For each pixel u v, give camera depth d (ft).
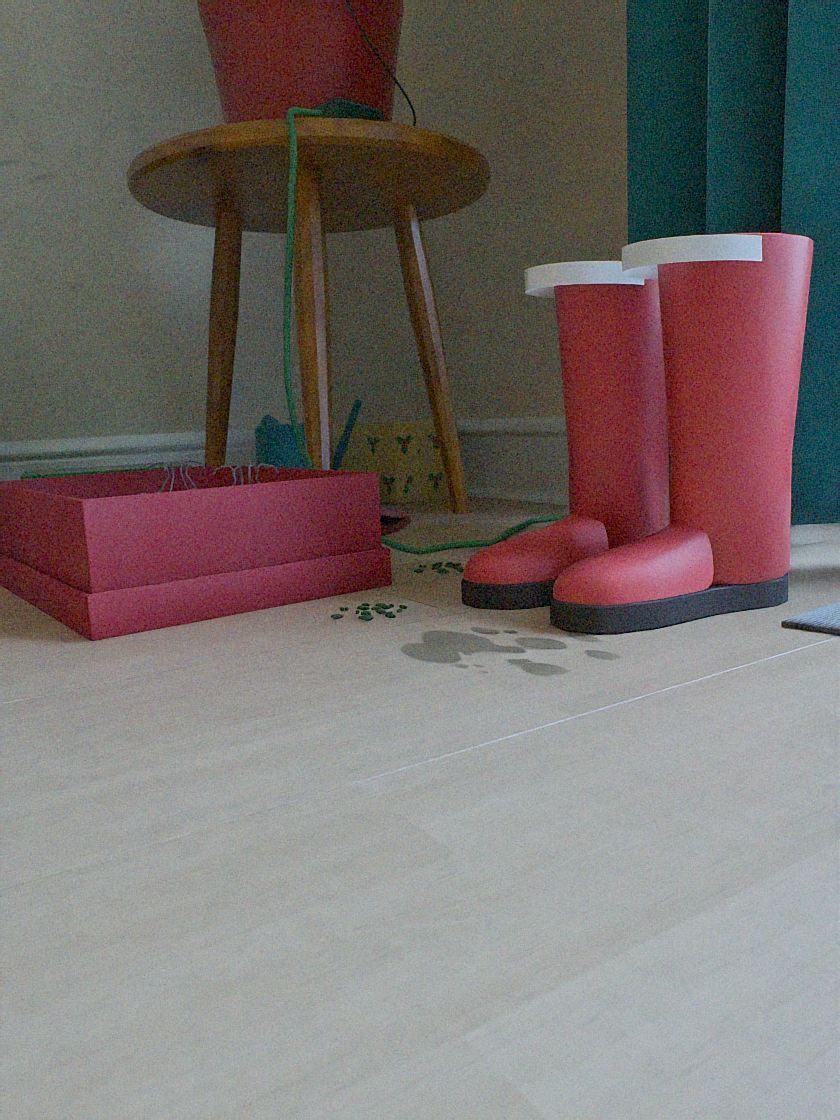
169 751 1.163
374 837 0.901
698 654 1.499
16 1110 0.560
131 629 1.825
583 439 1.983
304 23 2.789
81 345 3.914
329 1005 0.647
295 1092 0.565
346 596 2.112
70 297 3.865
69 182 3.807
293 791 1.021
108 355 3.982
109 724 1.279
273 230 3.716
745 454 1.728
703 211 2.646
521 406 4.161
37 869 0.866
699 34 2.556
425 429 4.276
